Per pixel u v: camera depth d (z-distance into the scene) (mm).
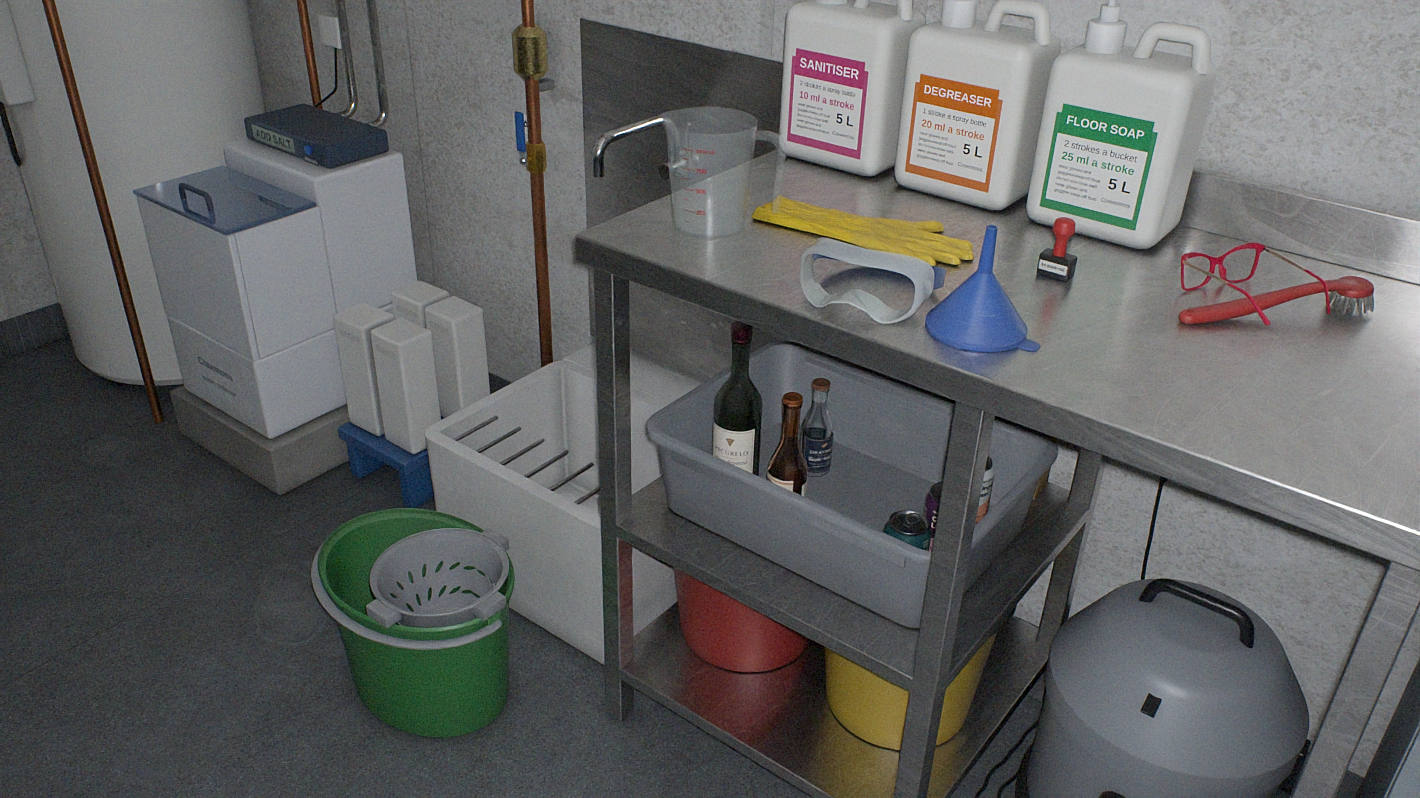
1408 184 1430
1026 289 1409
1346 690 1124
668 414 1765
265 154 2472
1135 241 1505
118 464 2607
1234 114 1522
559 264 2489
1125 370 1237
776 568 1679
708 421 1857
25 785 1834
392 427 2440
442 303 2457
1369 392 1209
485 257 2641
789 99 1752
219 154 2633
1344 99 1436
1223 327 1332
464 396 2491
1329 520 1045
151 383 2709
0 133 2826
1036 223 1597
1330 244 1492
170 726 1946
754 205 1630
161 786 1838
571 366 2397
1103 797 1554
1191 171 1524
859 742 1788
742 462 1756
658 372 2384
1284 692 1510
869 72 1649
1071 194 1532
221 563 2316
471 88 2440
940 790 1712
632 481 2399
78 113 2375
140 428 2738
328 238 2426
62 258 2672
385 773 1870
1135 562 1887
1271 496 1070
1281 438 1126
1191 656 1504
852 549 1565
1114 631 1566
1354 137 1446
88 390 2882
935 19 1729
